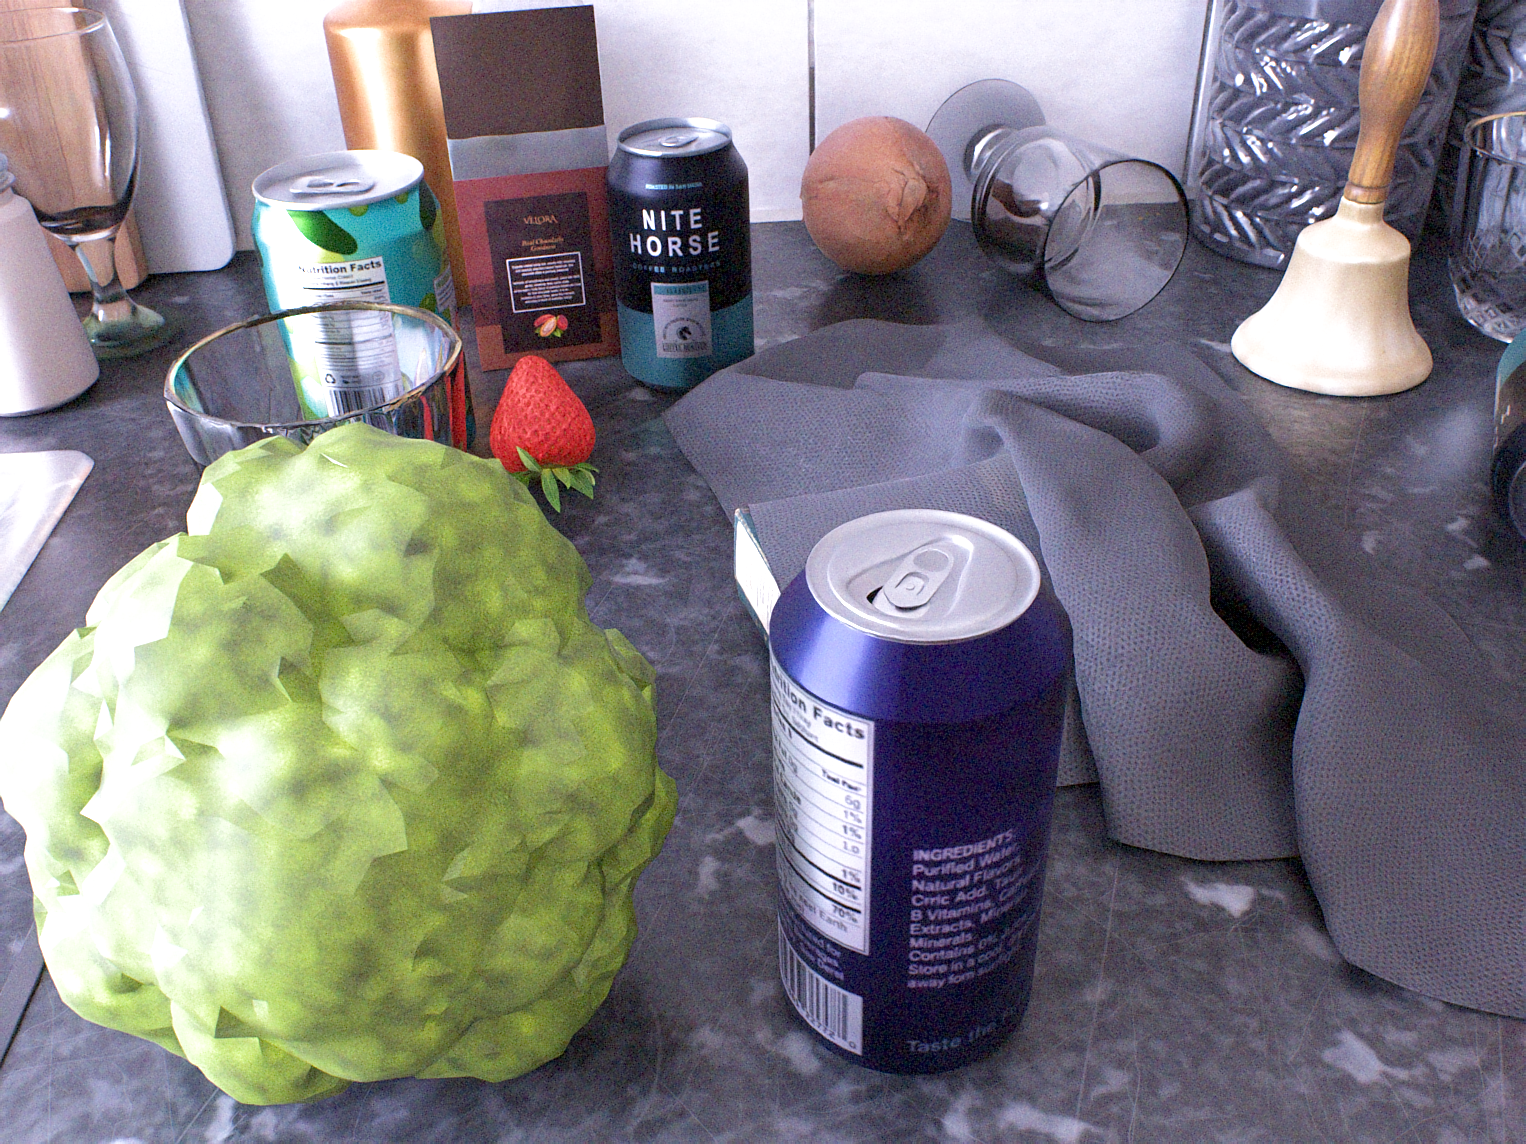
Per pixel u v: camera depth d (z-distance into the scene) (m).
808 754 0.269
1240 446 0.485
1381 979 0.335
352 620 0.260
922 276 0.699
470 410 0.547
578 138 0.575
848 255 0.675
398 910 0.249
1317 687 0.369
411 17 0.611
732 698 0.429
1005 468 0.451
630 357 0.593
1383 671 0.373
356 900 0.245
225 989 0.255
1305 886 0.360
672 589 0.478
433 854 0.252
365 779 0.248
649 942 0.350
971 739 0.255
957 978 0.292
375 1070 0.267
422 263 0.497
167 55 0.678
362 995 0.253
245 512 0.264
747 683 0.435
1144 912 0.354
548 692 0.265
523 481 0.522
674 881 0.367
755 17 0.713
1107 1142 0.301
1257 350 0.600
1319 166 0.658
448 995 0.264
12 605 0.481
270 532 0.261
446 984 0.262
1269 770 0.389
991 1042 0.311
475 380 0.616
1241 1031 0.324
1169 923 0.351
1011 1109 0.309
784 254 0.729
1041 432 0.438
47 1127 0.311
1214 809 0.375
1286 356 0.589
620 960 0.305
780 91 0.735
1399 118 0.546
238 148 0.729
